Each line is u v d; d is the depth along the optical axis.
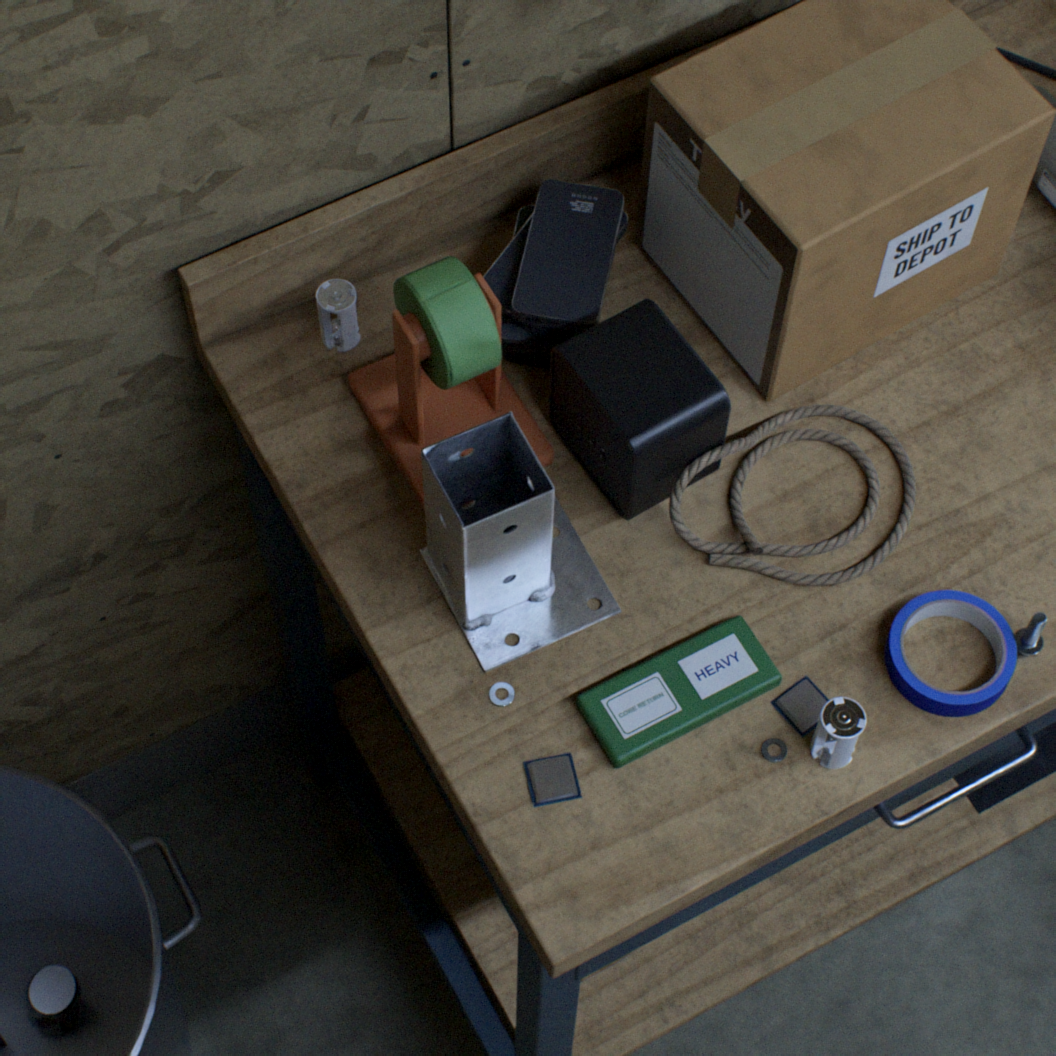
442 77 1.658
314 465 1.678
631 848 1.518
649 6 1.721
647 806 1.534
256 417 1.700
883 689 1.582
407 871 2.262
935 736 1.563
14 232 1.550
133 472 1.894
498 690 1.580
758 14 1.809
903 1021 2.364
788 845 1.538
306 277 1.728
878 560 1.627
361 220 1.703
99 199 1.569
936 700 1.551
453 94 1.684
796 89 1.595
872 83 1.598
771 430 1.682
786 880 2.240
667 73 1.603
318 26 1.536
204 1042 2.349
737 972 2.189
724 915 2.220
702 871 1.510
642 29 1.741
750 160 1.561
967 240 1.679
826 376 1.722
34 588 1.969
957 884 2.445
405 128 1.687
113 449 1.848
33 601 1.987
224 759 2.500
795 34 1.623
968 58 1.611
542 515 1.506
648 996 2.176
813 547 1.632
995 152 1.581
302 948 2.404
